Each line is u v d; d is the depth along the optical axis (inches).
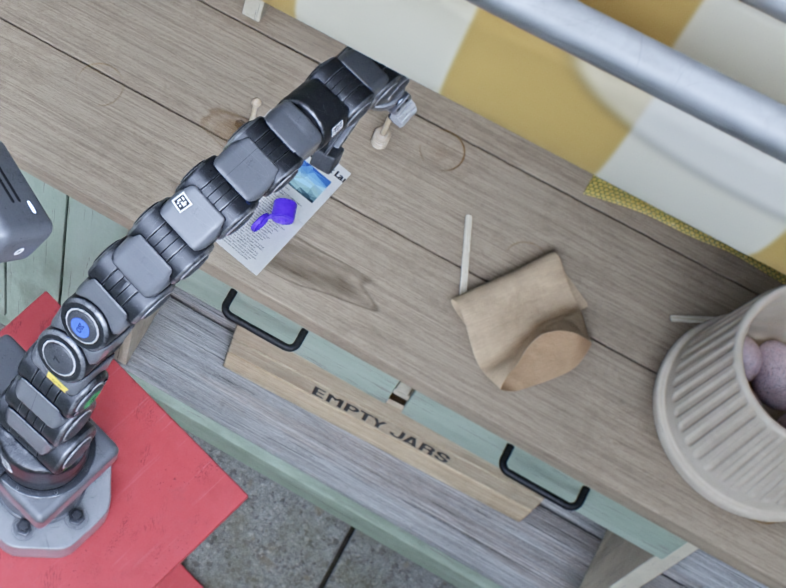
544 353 87.89
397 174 91.47
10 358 81.46
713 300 89.07
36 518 78.83
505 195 91.09
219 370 117.33
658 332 88.42
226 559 117.51
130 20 94.66
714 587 96.80
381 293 89.05
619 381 87.45
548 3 37.36
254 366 114.64
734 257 89.94
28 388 72.91
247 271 89.42
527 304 88.44
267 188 66.17
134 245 66.65
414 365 87.66
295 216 90.52
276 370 113.15
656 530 90.44
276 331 96.03
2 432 77.20
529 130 42.34
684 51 40.73
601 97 39.09
